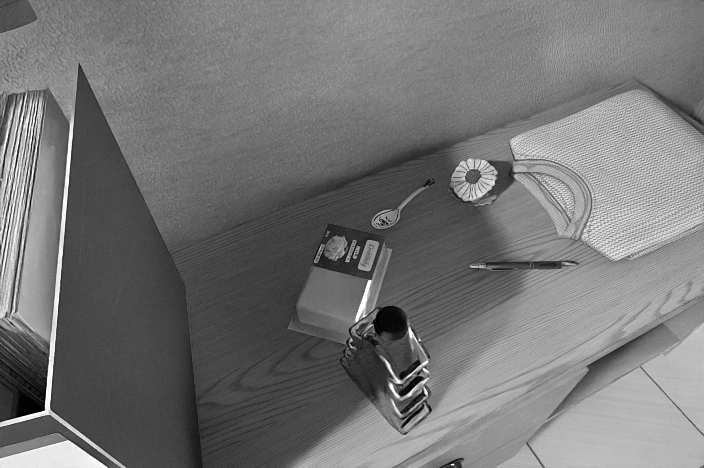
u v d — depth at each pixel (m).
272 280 0.652
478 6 0.653
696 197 0.670
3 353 0.292
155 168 0.599
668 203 0.673
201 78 0.545
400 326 0.434
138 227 0.468
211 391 0.561
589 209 0.690
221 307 0.627
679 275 0.652
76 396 0.257
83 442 0.256
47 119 0.379
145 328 0.414
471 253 0.676
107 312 0.332
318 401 0.554
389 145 0.764
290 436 0.531
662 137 0.737
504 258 0.671
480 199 0.727
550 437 0.955
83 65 0.480
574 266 0.662
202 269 0.663
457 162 0.784
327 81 0.626
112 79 0.502
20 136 0.362
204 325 0.612
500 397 0.555
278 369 0.577
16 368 0.313
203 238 0.695
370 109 0.693
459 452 0.594
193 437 0.499
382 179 0.762
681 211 0.662
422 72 0.689
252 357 0.586
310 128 0.667
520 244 0.685
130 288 0.397
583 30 0.784
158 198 0.633
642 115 0.764
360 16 0.582
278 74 0.586
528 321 0.613
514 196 0.739
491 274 0.655
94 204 0.355
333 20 0.570
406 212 0.722
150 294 0.457
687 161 0.706
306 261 0.670
